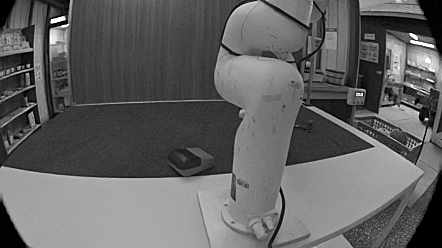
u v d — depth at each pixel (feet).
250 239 1.130
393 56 18.027
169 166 2.026
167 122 3.185
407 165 1.833
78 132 2.599
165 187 1.703
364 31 14.716
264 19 0.946
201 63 4.289
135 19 3.706
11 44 4.665
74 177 1.623
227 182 1.825
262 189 1.111
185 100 4.463
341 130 3.077
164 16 3.820
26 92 6.773
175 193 1.638
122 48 3.836
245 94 1.015
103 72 3.889
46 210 1.106
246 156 1.086
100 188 1.558
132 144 2.416
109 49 3.774
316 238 1.132
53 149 2.034
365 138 2.755
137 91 4.182
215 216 1.335
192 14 3.924
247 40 1.143
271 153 1.039
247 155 1.080
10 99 5.568
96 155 2.073
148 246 1.076
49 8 8.062
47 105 9.789
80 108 3.690
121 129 2.827
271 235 1.153
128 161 2.041
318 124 3.330
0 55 3.861
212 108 3.972
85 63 3.728
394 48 17.771
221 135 2.809
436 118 7.820
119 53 3.853
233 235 1.166
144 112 3.600
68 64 3.583
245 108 1.058
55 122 2.879
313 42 4.047
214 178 1.879
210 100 4.541
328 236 1.155
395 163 1.936
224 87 1.192
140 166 1.977
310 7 0.913
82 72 3.768
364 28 14.622
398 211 1.851
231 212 1.284
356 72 6.230
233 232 1.192
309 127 2.886
